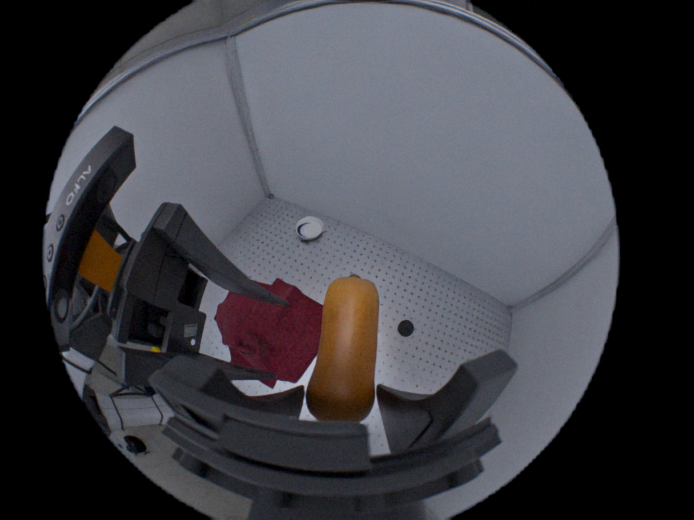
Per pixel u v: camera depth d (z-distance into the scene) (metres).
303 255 0.582
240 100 0.359
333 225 0.647
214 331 0.443
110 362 0.383
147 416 0.092
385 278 0.537
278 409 0.066
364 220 0.580
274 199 0.730
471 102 0.163
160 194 0.313
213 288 0.517
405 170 0.367
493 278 0.426
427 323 0.457
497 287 0.437
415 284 0.524
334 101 0.304
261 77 0.292
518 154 0.167
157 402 0.147
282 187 0.657
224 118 0.370
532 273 0.300
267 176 0.645
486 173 0.250
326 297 0.146
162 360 0.057
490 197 0.279
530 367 0.210
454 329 0.439
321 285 0.528
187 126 0.283
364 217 0.569
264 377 0.109
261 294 0.130
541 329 0.239
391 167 0.381
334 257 0.578
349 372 0.109
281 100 0.345
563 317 0.155
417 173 0.356
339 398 0.097
